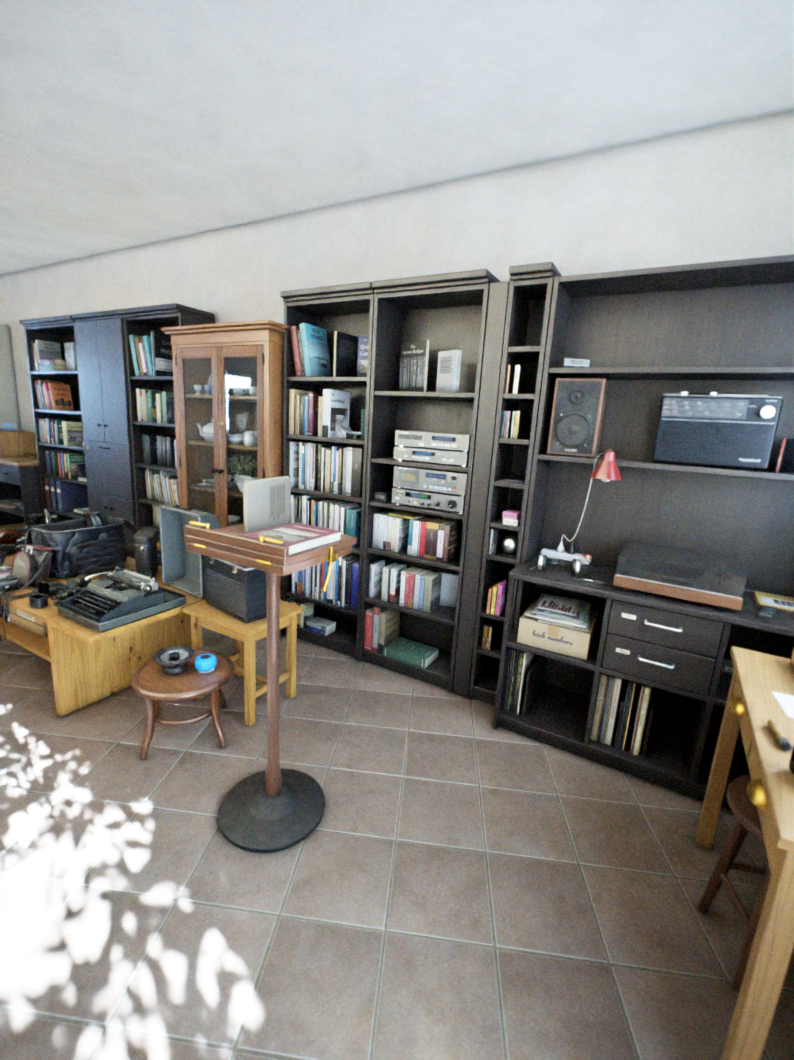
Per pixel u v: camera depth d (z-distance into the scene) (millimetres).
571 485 2358
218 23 1536
